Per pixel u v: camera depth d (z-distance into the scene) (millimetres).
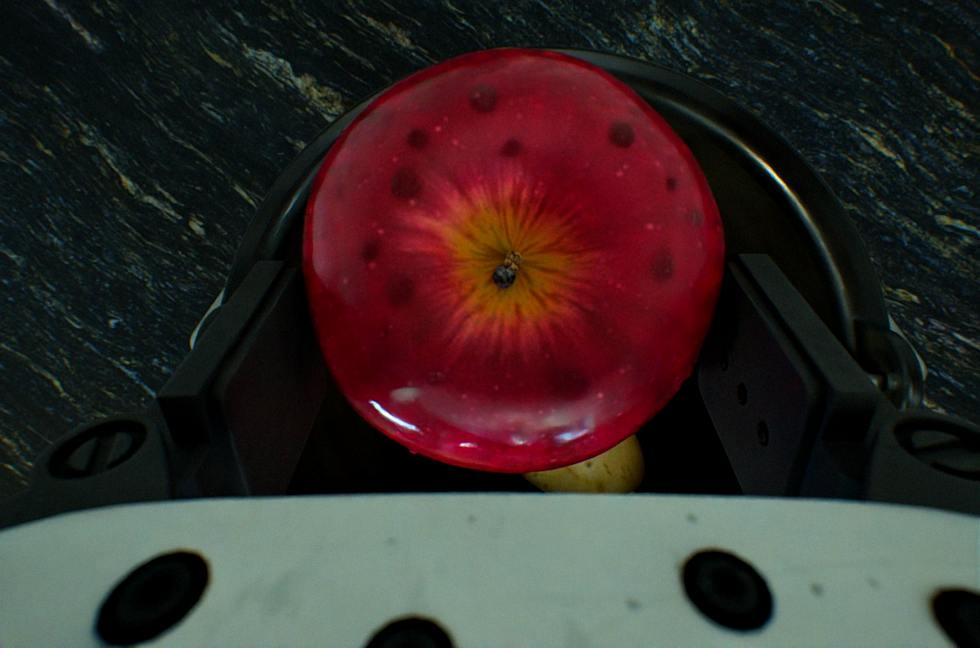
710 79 562
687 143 319
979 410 527
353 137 99
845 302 286
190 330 576
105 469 75
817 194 286
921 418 78
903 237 540
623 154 93
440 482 454
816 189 286
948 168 543
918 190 543
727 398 109
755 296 99
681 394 461
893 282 538
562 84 94
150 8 602
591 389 93
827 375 80
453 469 487
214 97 592
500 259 108
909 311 536
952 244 538
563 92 93
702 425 414
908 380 252
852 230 282
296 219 311
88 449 77
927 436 75
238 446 87
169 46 598
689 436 425
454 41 580
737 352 104
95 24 604
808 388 81
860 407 79
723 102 295
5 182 597
